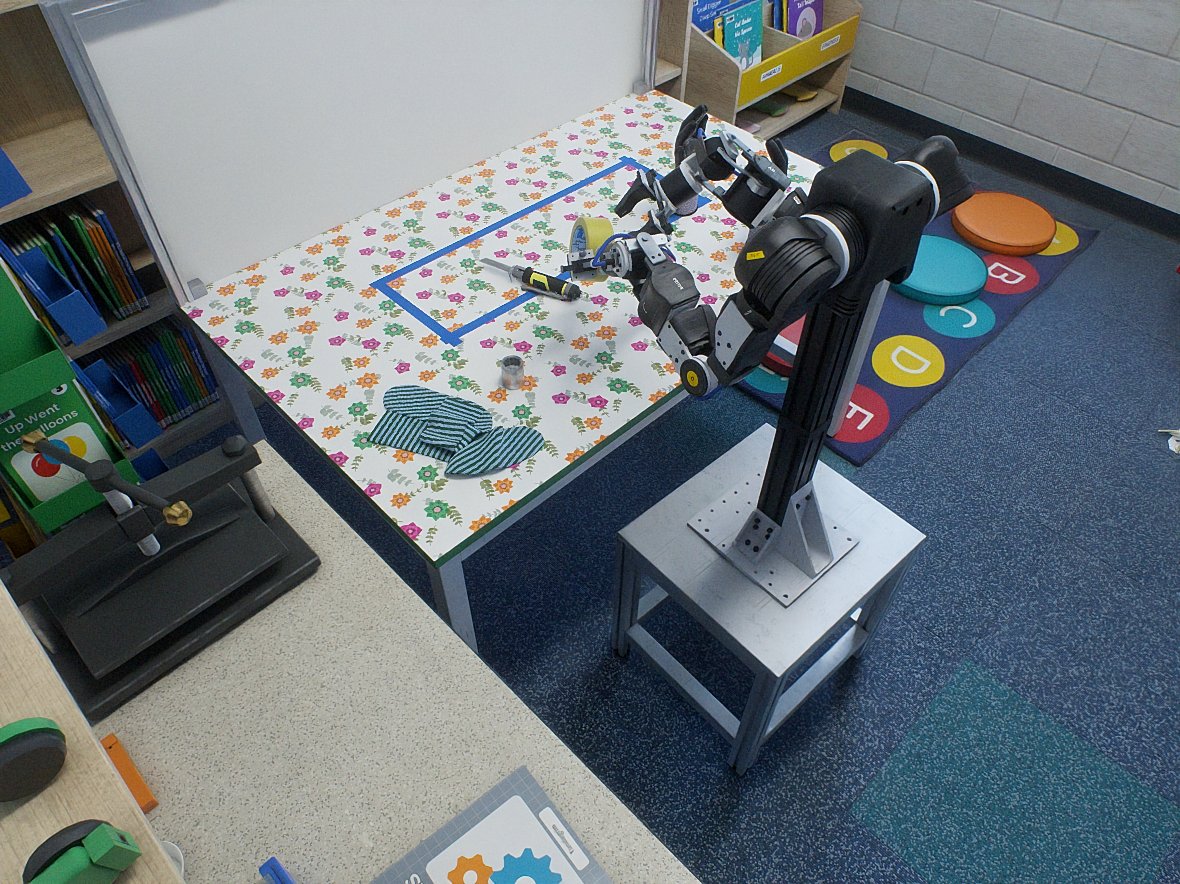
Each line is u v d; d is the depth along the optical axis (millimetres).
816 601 1519
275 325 1600
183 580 1154
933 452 2397
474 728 1100
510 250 1771
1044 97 3179
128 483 1027
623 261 1245
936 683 1919
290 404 1458
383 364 1529
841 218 1028
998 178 3410
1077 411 2514
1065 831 1703
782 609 1507
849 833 1697
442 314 1626
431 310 1634
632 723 1849
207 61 1450
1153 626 2023
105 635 1096
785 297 996
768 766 1787
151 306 2097
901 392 2549
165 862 610
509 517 1348
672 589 1565
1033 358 2673
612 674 1927
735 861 1660
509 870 969
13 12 1792
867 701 1888
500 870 968
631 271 1250
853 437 2422
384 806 1032
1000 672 1939
